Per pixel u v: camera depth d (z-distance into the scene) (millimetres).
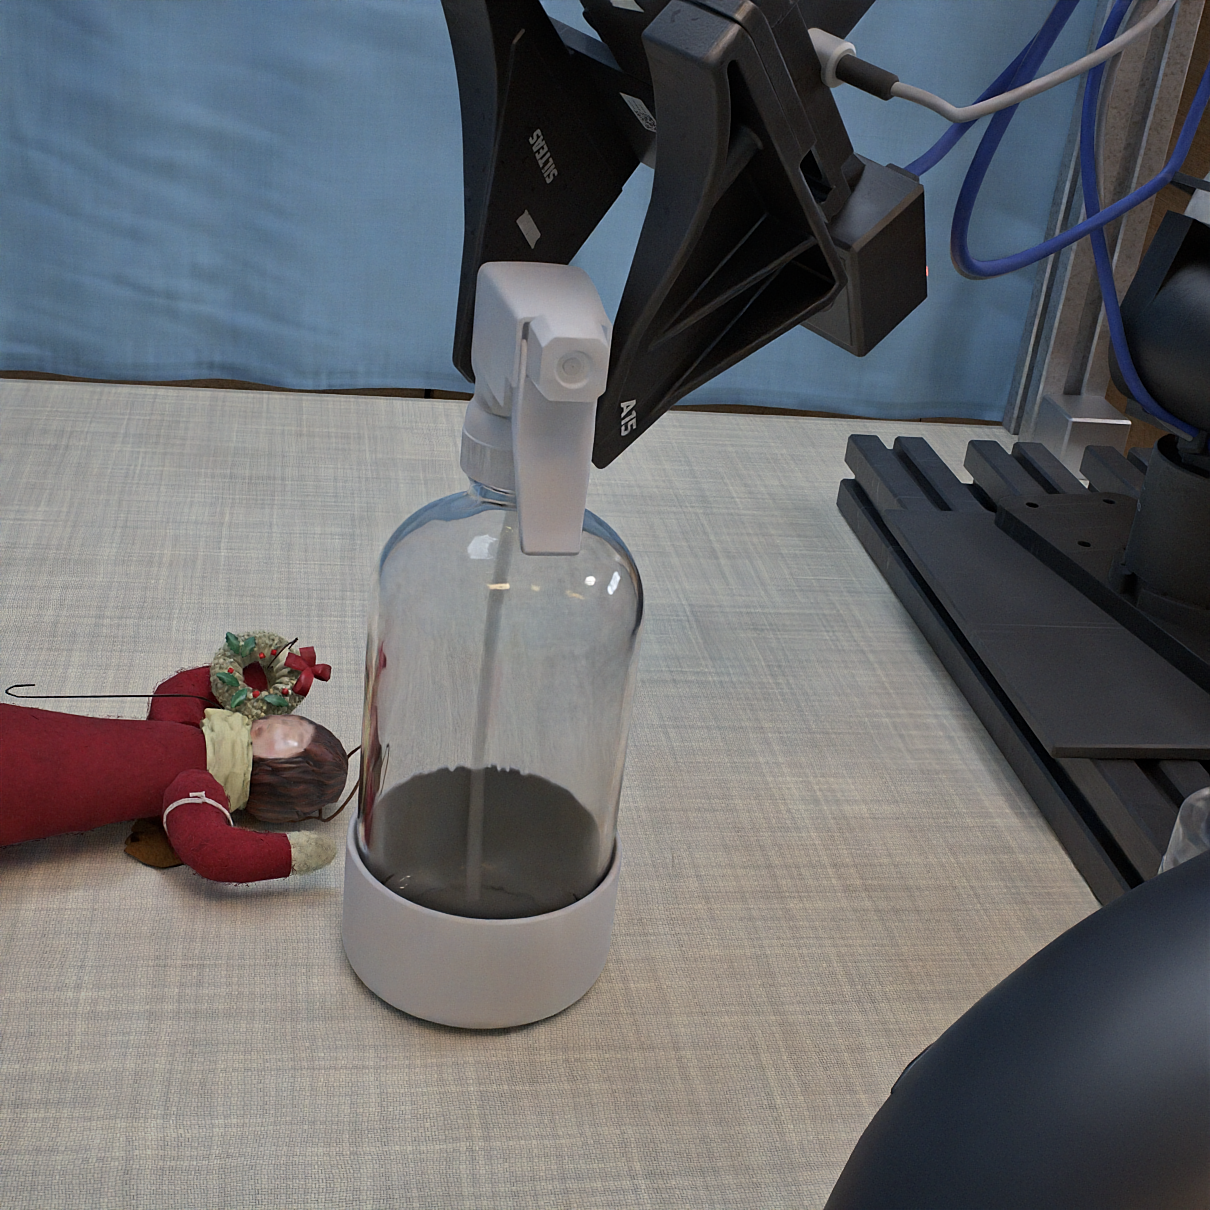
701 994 513
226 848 514
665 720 657
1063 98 929
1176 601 648
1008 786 639
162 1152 435
